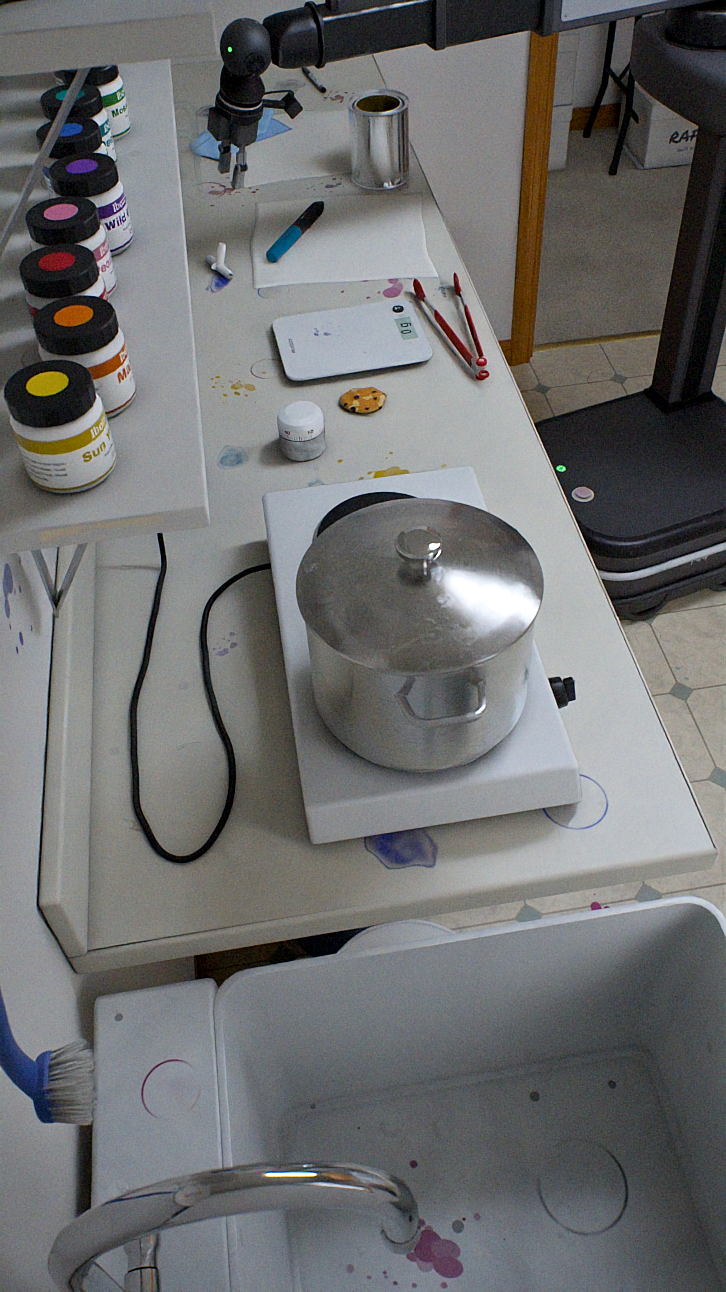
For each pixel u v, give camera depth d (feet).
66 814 3.184
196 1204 1.772
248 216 6.287
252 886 3.329
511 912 6.488
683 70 5.549
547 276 11.431
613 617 4.028
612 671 3.852
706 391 8.331
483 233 9.339
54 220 2.830
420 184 6.474
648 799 3.484
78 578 3.914
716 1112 3.510
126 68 4.154
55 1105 2.148
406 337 5.251
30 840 3.003
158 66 4.155
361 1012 3.549
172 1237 2.796
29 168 3.589
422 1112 3.960
